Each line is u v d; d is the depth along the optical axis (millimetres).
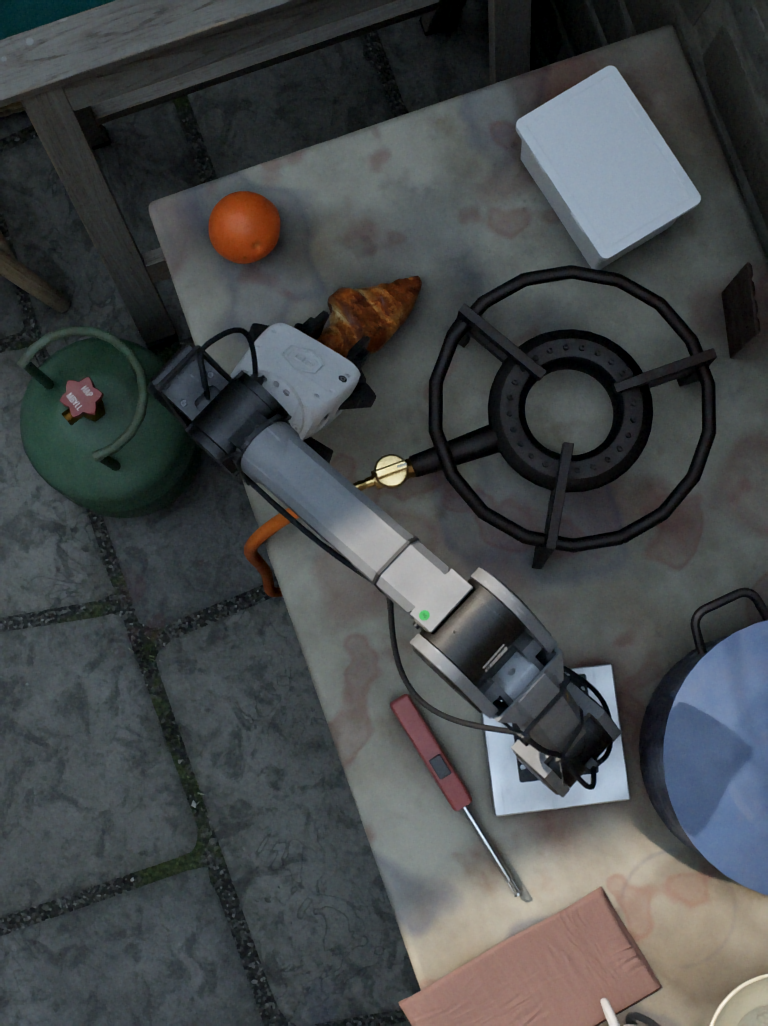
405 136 1738
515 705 1308
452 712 1670
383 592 1321
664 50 1749
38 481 2506
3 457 2510
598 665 1665
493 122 1740
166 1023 2415
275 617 2483
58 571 2490
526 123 1636
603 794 1650
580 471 1603
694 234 1726
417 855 1654
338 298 1657
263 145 2565
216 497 2502
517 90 1744
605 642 1678
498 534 1691
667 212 1625
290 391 1491
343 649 1677
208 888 2437
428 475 1697
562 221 1718
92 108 2322
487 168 1734
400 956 2426
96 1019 2416
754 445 1701
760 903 1649
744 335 1639
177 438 2222
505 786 1651
